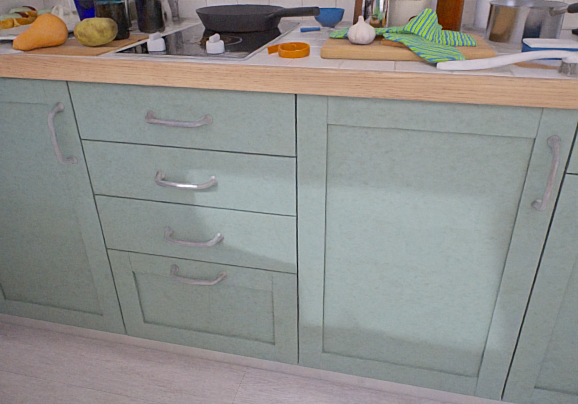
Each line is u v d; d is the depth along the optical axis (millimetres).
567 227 903
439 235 981
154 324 1298
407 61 907
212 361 1415
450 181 922
